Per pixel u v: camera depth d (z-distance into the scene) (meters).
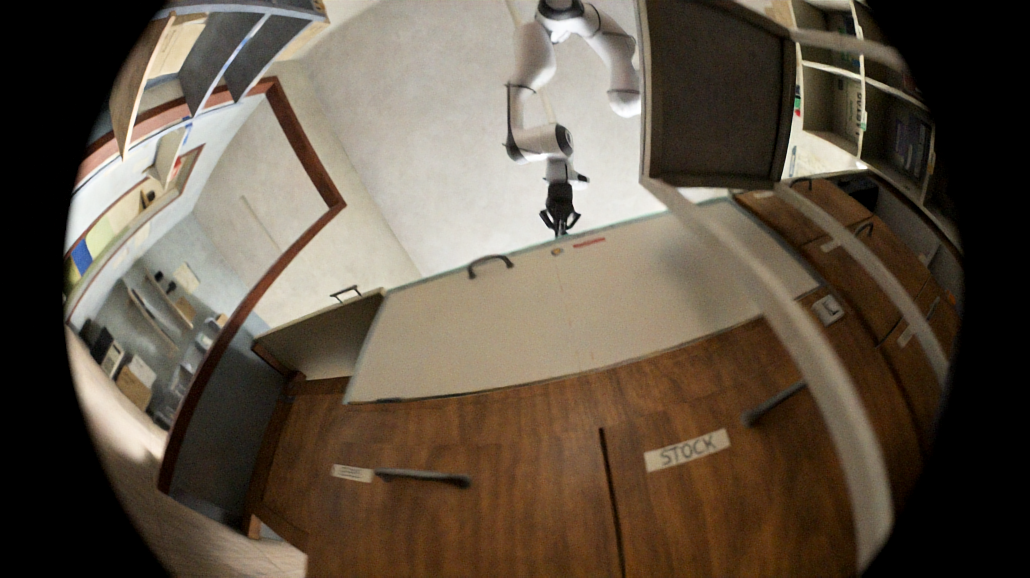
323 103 1.507
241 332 0.810
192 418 0.417
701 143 0.350
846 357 0.156
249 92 0.831
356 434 0.374
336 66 1.316
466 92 1.637
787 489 0.116
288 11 0.371
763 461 0.155
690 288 0.377
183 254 1.667
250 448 0.645
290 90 1.152
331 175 1.653
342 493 0.272
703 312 0.337
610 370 0.335
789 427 0.161
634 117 1.755
